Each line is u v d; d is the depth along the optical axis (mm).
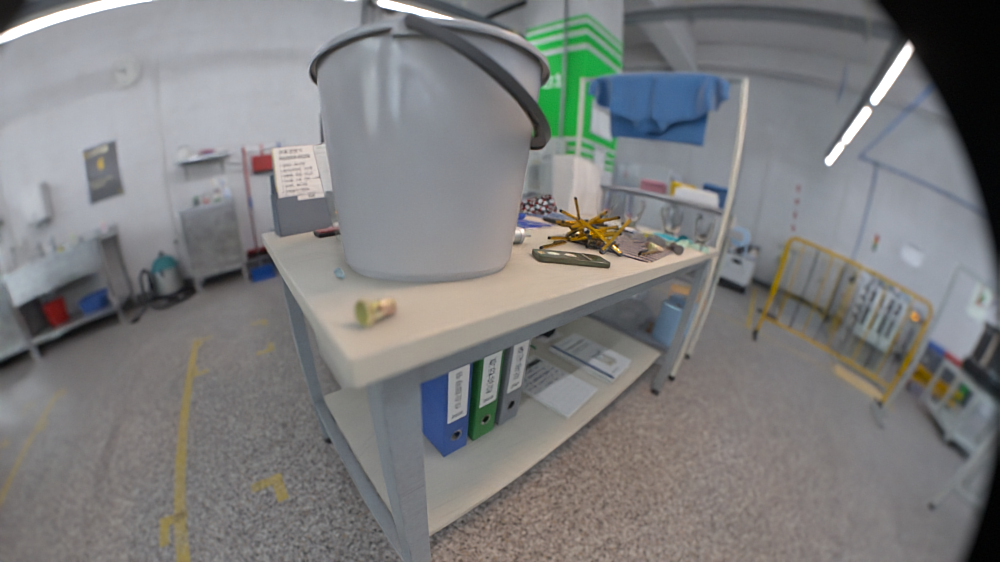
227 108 2109
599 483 935
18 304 1152
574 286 316
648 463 991
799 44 1398
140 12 924
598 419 1211
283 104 2441
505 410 858
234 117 2207
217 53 1704
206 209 2224
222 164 2356
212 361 1506
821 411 1132
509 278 327
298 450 1030
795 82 1968
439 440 761
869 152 1461
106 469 768
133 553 549
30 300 1330
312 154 586
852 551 434
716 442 1046
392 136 220
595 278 351
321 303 258
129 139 1607
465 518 842
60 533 472
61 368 1313
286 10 1809
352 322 226
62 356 1459
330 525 793
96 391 1161
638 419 1202
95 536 534
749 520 706
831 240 2594
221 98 2011
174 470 857
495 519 839
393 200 256
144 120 1616
